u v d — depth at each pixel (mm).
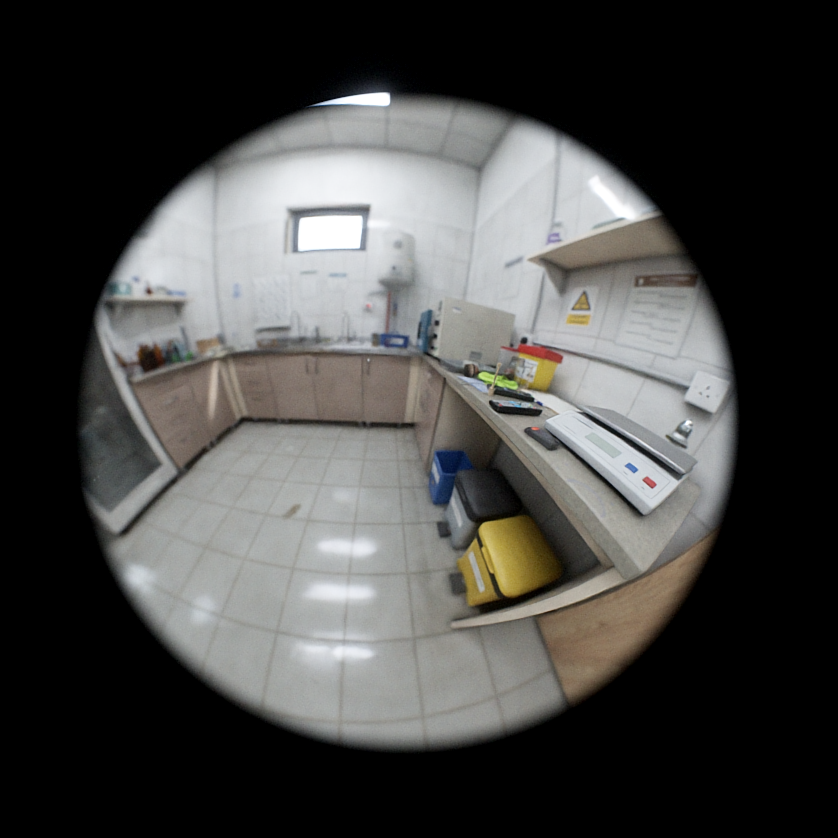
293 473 1211
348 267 1505
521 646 399
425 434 1316
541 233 625
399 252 1218
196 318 1165
